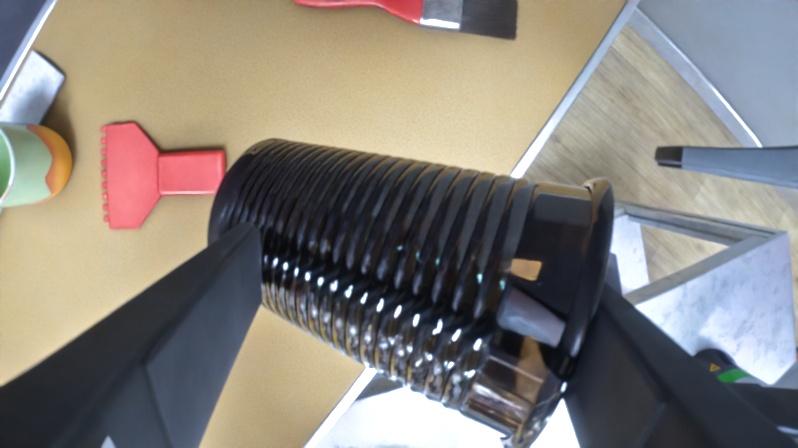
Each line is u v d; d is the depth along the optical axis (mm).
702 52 1068
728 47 962
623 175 1263
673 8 1002
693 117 1256
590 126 1240
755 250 590
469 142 429
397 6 395
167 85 404
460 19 398
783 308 608
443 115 424
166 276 65
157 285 62
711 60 1066
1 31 439
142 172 406
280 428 453
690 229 853
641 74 1231
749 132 1184
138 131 401
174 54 401
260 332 439
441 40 416
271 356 442
